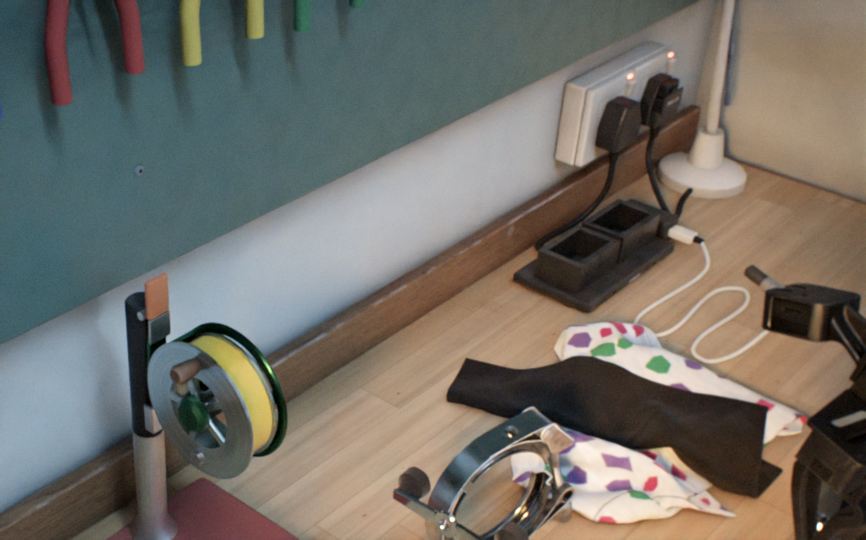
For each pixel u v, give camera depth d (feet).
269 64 2.871
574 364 3.561
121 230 2.725
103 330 2.948
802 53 4.654
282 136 3.010
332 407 3.530
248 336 3.391
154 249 2.830
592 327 3.705
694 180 4.643
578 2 3.820
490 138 3.934
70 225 2.606
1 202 2.444
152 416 2.742
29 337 2.776
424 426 3.463
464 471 2.812
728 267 4.213
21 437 2.885
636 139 4.277
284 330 3.507
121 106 2.579
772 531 3.129
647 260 4.152
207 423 2.554
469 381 3.627
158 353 2.595
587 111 4.132
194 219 2.891
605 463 3.214
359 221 3.570
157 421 2.761
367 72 3.162
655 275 4.162
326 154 3.171
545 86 4.064
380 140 3.325
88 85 2.490
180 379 2.468
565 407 3.435
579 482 3.255
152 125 2.668
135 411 2.780
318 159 3.154
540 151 4.216
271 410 2.540
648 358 3.594
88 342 2.926
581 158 4.225
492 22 3.504
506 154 4.051
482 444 2.832
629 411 3.481
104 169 2.615
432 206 3.836
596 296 3.958
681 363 3.610
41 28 2.348
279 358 3.439
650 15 4.218
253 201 3.027
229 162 2.903
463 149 3.839
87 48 2.451
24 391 2.832
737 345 3.821
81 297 2.715
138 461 2.860
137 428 2.805
